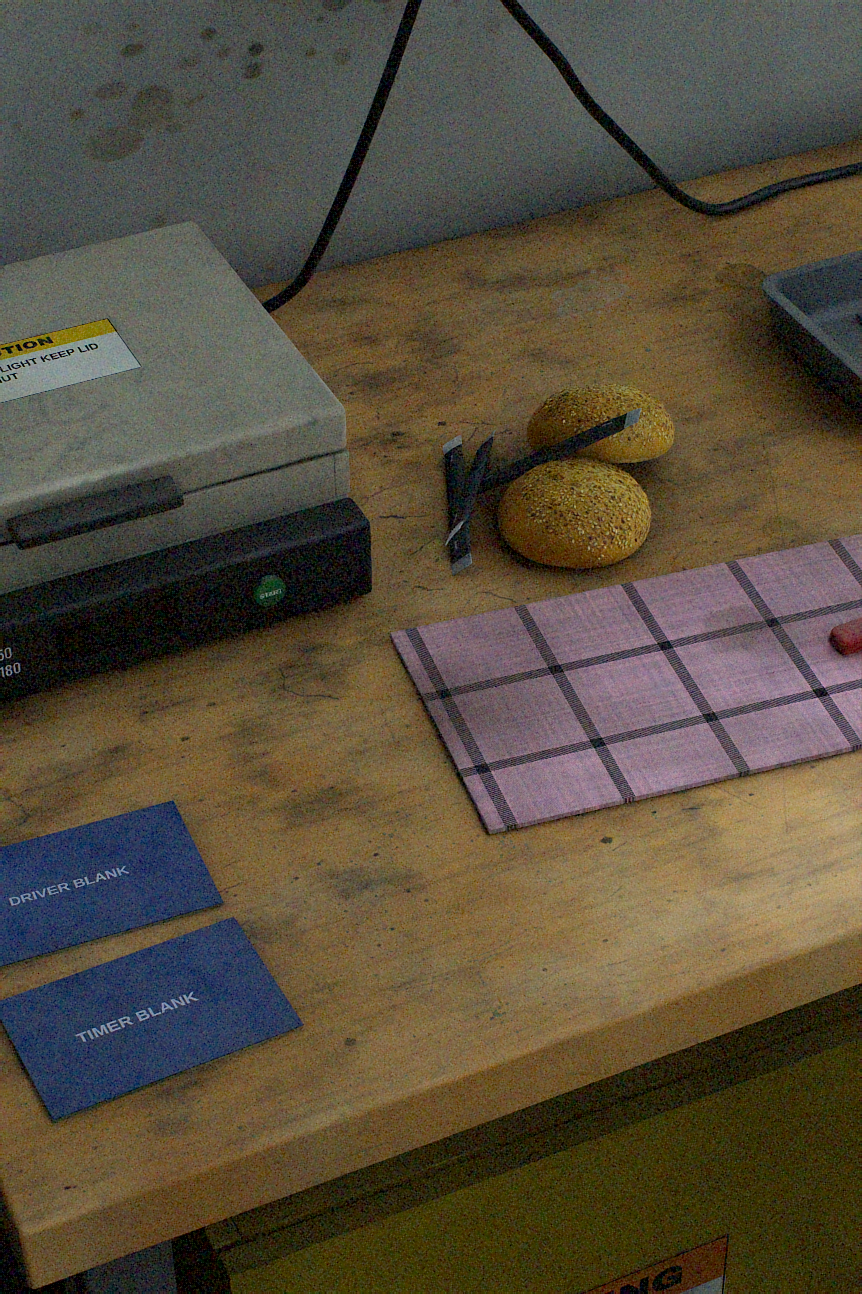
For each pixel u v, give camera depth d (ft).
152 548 4.056
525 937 3.617
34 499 3.899
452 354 4.778
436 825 3.796
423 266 5.022
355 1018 3.503
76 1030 3.480
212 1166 3.314
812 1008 4.755
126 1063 3.434
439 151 4.986
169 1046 3.457
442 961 3.583
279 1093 3.401
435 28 4.825
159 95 4.656
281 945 3.610
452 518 4.352
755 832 3.778
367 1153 3.433
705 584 4.217
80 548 3.989
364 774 3.884
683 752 3.899
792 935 3.615
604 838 3.771
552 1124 4.560
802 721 3.951
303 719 3.983
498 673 4.047
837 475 4.469
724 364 4.743
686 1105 4.598
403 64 4.840
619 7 4.975
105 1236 3.299
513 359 4.762
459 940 3.614
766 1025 4.724
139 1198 3.285
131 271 4.381
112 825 3.792
